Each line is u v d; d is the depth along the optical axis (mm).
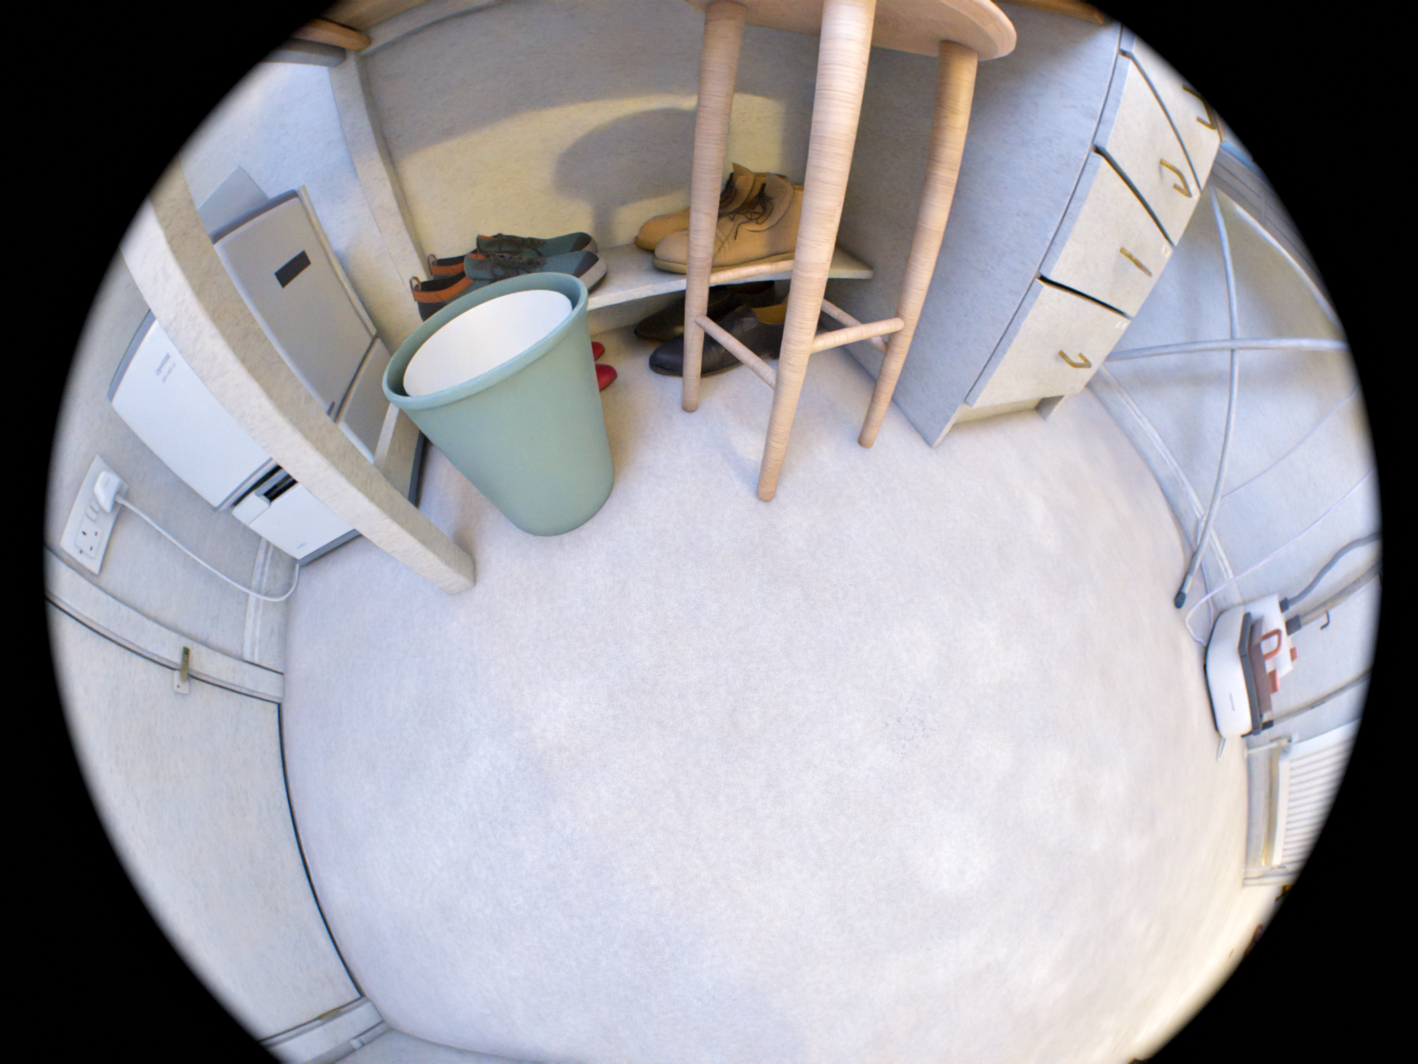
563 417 321
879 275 489
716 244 409
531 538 471
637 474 517
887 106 246
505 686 385
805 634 421
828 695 390
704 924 273
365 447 359
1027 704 371
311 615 403
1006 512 504
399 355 263
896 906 271
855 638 419
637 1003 214
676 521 484
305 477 188
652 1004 214
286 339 187
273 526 327
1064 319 302
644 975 236
